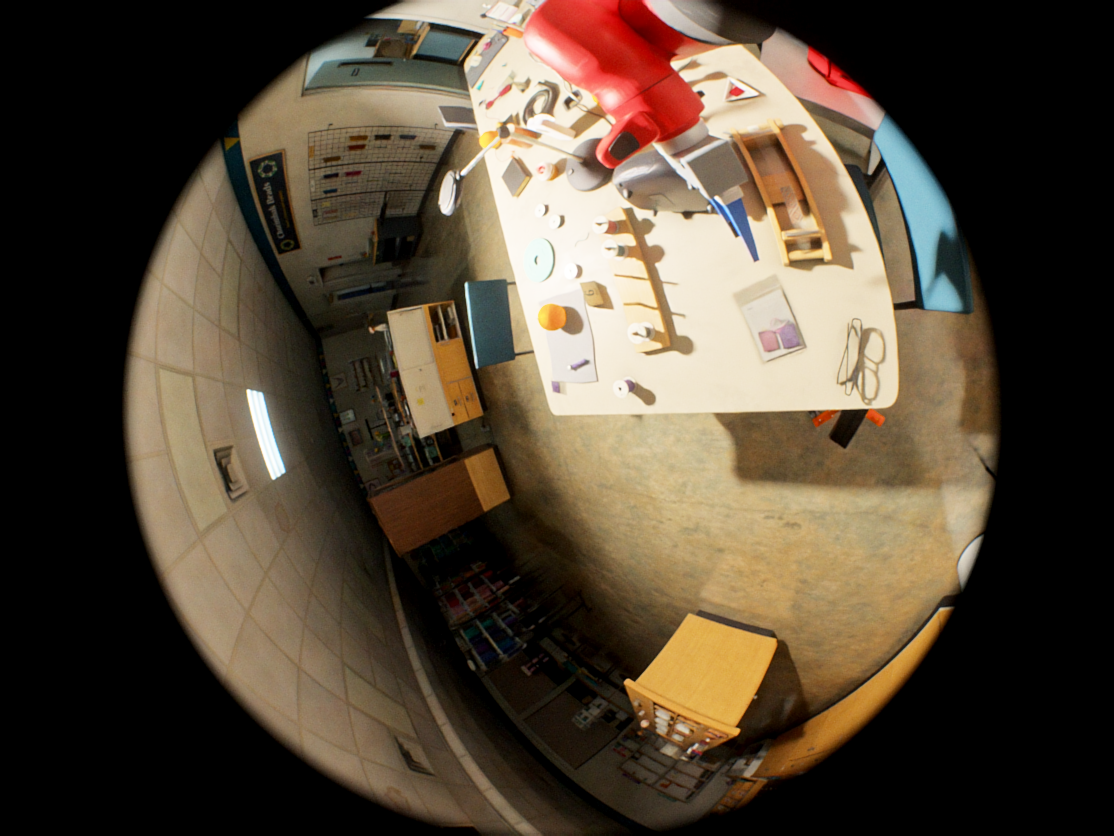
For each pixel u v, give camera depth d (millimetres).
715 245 391
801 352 339
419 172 2340
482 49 415
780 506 1003
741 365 441
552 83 399
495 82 517
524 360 2301
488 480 3270
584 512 2362
